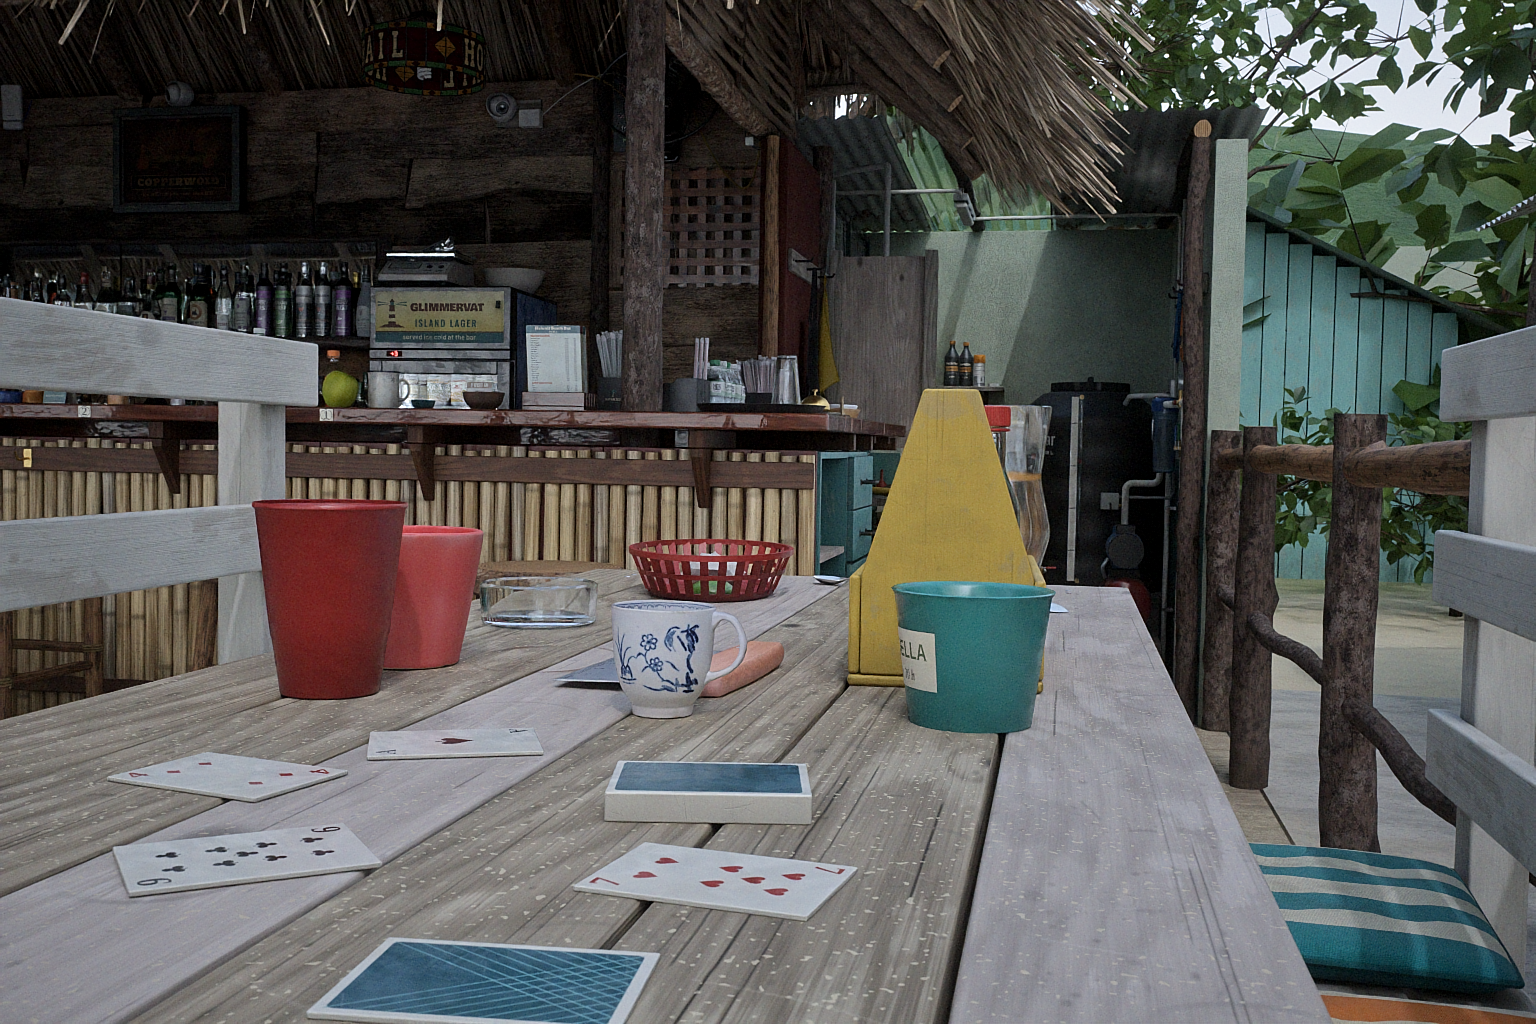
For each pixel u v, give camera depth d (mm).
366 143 6288
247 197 6405
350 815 630
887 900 524
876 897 527
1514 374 1364
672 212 6008
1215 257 5755
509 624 1299
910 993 435
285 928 483
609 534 3776
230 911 500
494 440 4093
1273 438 4713
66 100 6583
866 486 4437
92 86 6671
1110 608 1517
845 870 552
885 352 6034
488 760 744
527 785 689
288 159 6359
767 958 462
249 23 6135
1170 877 560
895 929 492
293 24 6260
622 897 522
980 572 976
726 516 3717
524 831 608
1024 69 3638
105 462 4045
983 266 8261
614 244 6069
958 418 974
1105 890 542
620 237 6063
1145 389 8108
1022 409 8250
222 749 758
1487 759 1416
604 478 3752
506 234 6191
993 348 8268
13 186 6648
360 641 907
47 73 6673
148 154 6418
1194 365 5779
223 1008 414
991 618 823
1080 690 994
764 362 5195
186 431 4019
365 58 4903
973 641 825
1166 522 7240
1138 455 7403
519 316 5533
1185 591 5816
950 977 484
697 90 5654
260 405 1797
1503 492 1534
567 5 5967
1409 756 2542
